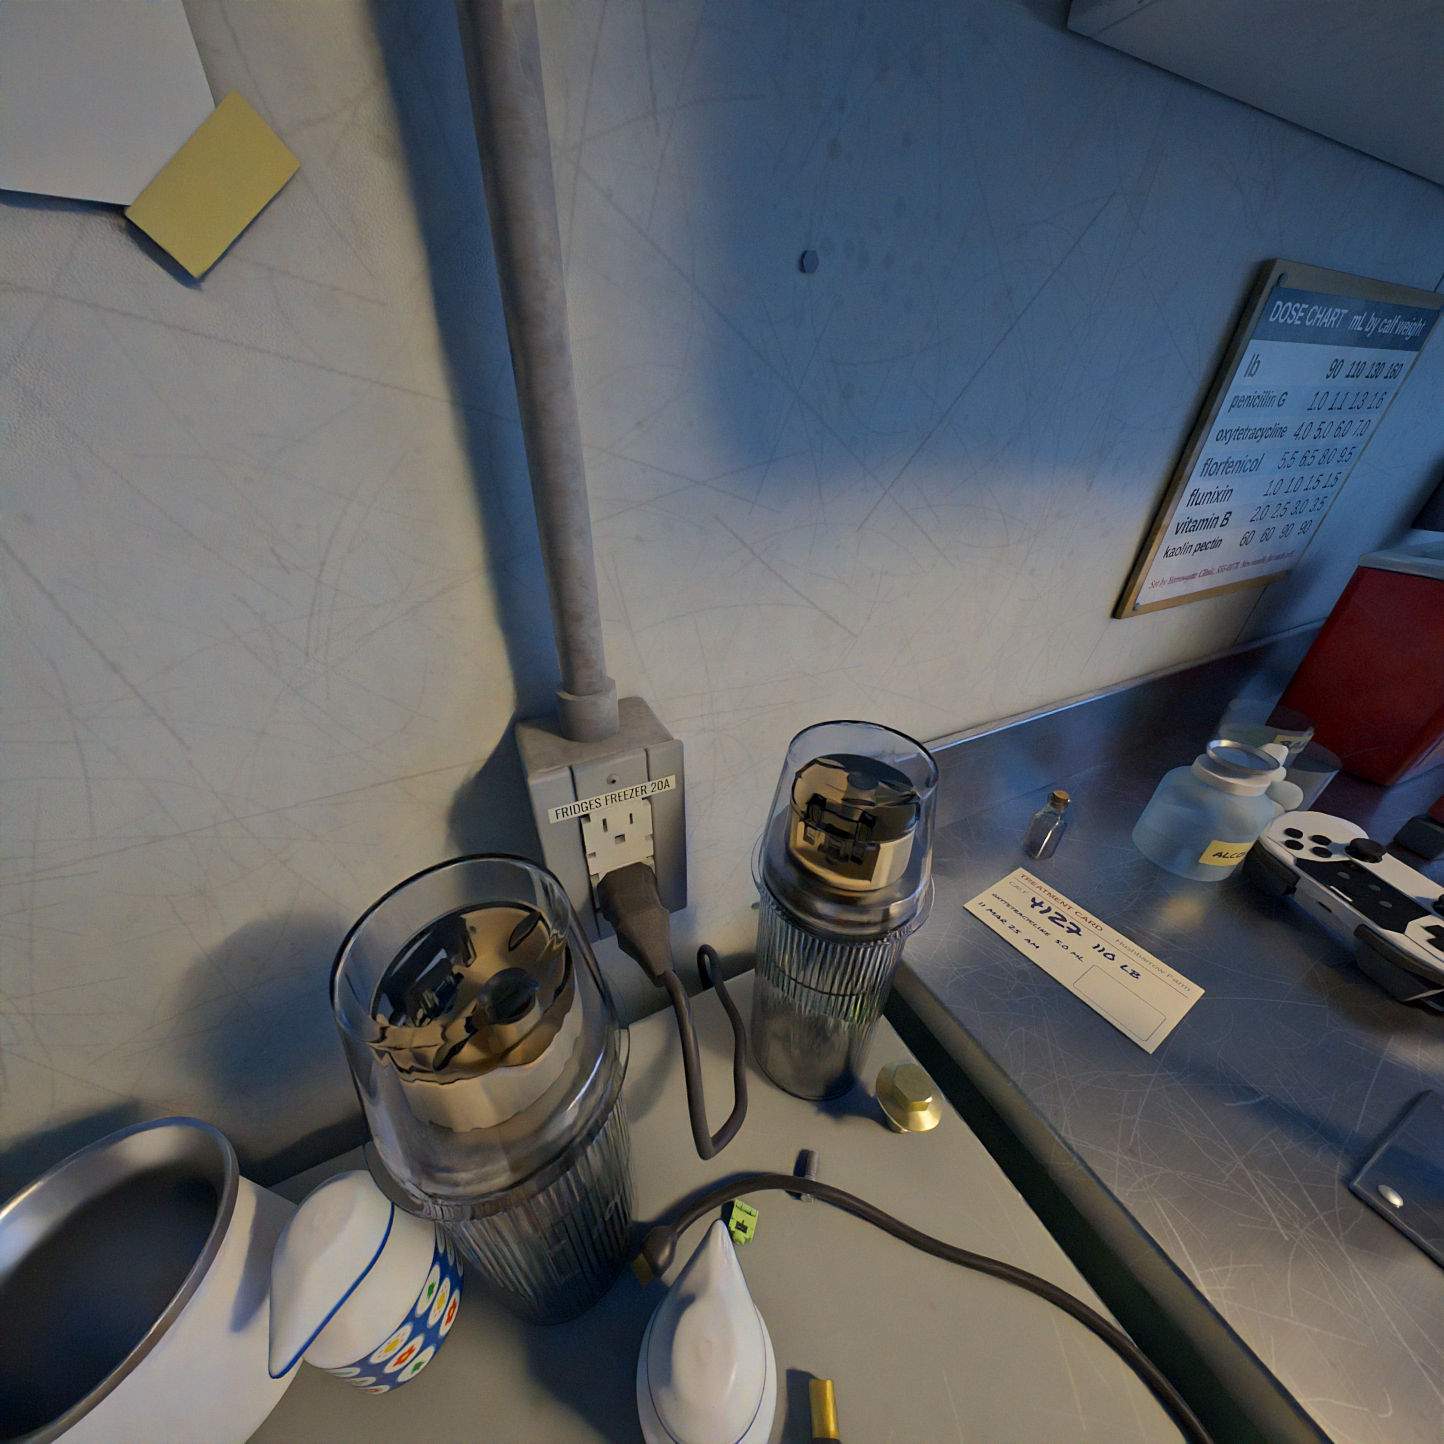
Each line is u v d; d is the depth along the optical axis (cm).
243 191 14.7
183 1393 17.4
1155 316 31.9
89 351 15.2
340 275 16.6
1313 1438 19.7
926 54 20.5
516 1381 21.7
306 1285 17.3
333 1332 18.6
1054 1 21.6
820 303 23.2
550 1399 21.3
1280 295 34.4
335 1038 31.1
